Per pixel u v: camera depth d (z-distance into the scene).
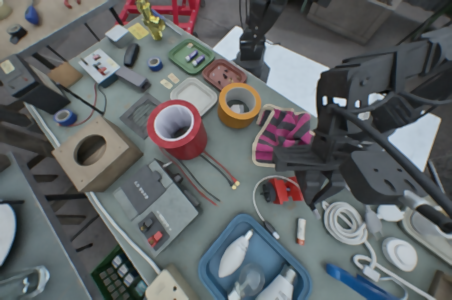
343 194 0.341
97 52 0.496
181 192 0.305
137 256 0.318
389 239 0.300
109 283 0.833
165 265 0.311
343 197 0.338
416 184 0.125
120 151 0.335
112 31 0.529
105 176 0.339
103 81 0.460
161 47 0.530
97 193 0.367
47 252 0.329
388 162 0.140
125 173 0.381
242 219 0.317
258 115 0.420
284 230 0.322
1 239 0.333
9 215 0.347
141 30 0.565
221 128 0.411
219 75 0.472
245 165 0.374
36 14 0.557
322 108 0.211
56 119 0.417
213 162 0.380
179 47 0.512
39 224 0.349
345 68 0.176
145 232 0.281
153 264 0.304
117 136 0.348
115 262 0.849
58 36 0.556
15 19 0.577
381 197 0.126
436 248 0.291
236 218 0.314
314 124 0.402
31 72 0.399
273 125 0.386
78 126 0.435
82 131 0.357
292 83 0.678
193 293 0.288
